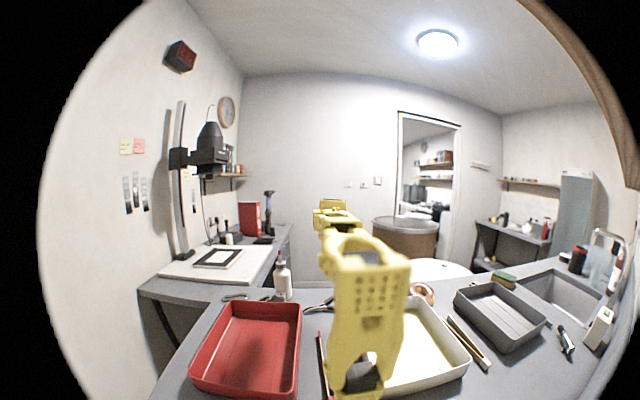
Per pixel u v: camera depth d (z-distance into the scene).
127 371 0.302
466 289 0.472
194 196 1.074
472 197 2.145
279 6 0.598
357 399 0.151
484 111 1.862
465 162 2.018
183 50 0.472
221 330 0.325
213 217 1.310
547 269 0.602
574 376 0.106
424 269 1.090
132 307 0.473
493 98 1.501
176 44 0.411
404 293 0.124
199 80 0.816
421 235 1.365
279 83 1.573
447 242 2.321
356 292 0.119
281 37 0.952
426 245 1.403
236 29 0.728
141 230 0.594
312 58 1.318
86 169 0.229
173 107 0.673
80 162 0.190
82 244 0.239
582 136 0.742
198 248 1.029
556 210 1.292
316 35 0.975
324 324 0.413
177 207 0.787
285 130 1.724
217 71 0.984
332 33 0.957
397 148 1.944
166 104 0.606
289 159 1.807
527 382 0.170
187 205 0.999
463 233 2.256
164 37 0.325
